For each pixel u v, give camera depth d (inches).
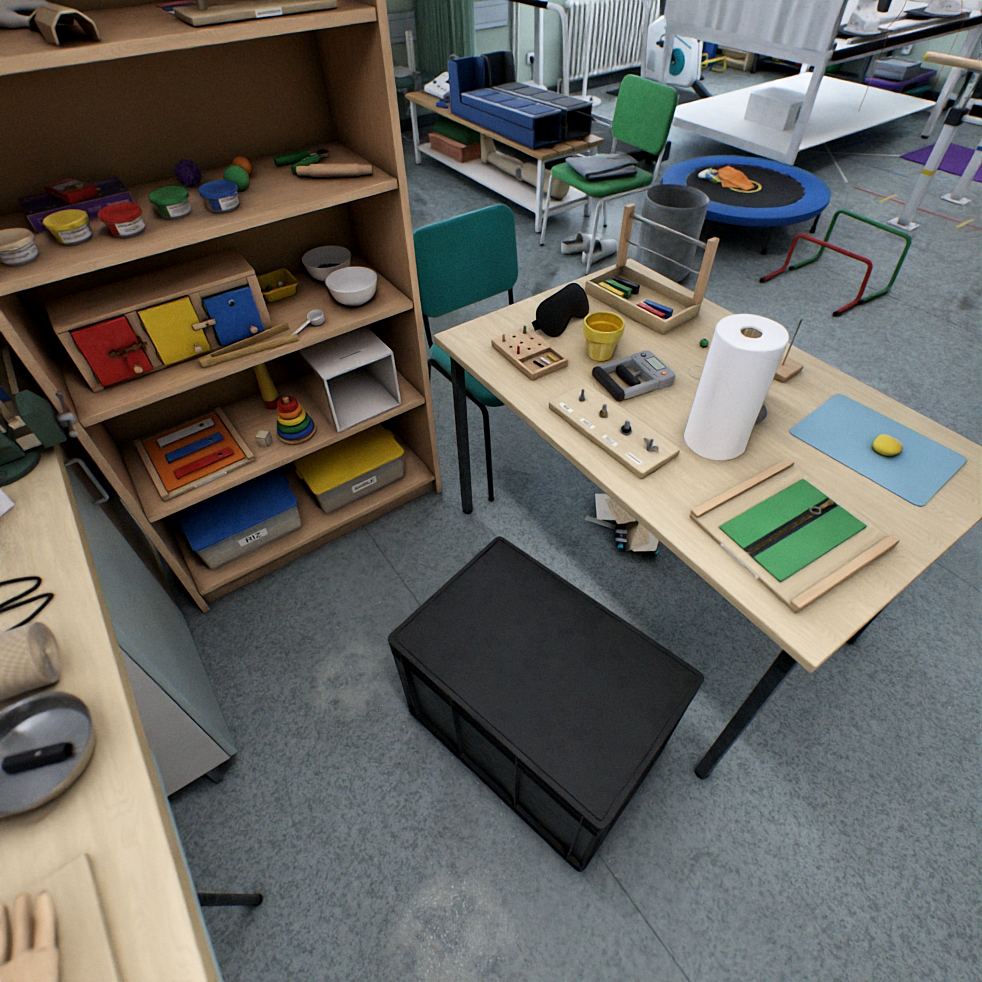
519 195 149.21
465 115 148.67
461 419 71.64
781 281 128.36
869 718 64.37
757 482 47.57
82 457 64.38
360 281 65.31
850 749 62.21
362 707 66.00
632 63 231.36
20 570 38.03
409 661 52.91
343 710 65.81
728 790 59.69
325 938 52.05
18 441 43.50
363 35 49.20
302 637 71.98
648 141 122.33
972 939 51.35
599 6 213.48
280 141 59.80
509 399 56.49
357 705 66.17
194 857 56.39
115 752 30.24
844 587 41.77
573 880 54.70
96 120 50.68
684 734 63.50
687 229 118.53
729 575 42.59
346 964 50.81
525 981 49.88
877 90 192.22
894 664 68.53
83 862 26.41
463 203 158.87
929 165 135.82
